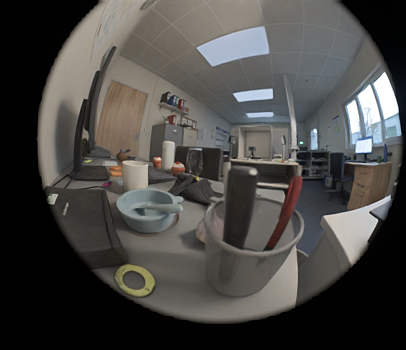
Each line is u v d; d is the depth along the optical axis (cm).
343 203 68.5
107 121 116.8
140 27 66.7
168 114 250.2
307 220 77.4
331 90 160.6
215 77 224.7
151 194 19.8
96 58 21.4
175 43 120.0
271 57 140.6
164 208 12.8
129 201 14.7
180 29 93.3
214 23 87.9
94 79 12.8
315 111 307.0
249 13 65.9
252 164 191.3
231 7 60.1
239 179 5.1
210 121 438.2
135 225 9.2
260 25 81.8
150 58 142.4
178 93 275.0
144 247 7.2
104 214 6.6
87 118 13.5
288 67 152.5
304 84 186.5
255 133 188.5
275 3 39.7
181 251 8.8
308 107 294.2
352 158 102.9
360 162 57.3
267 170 176.8
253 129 175.3
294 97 257.9
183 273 5.0
